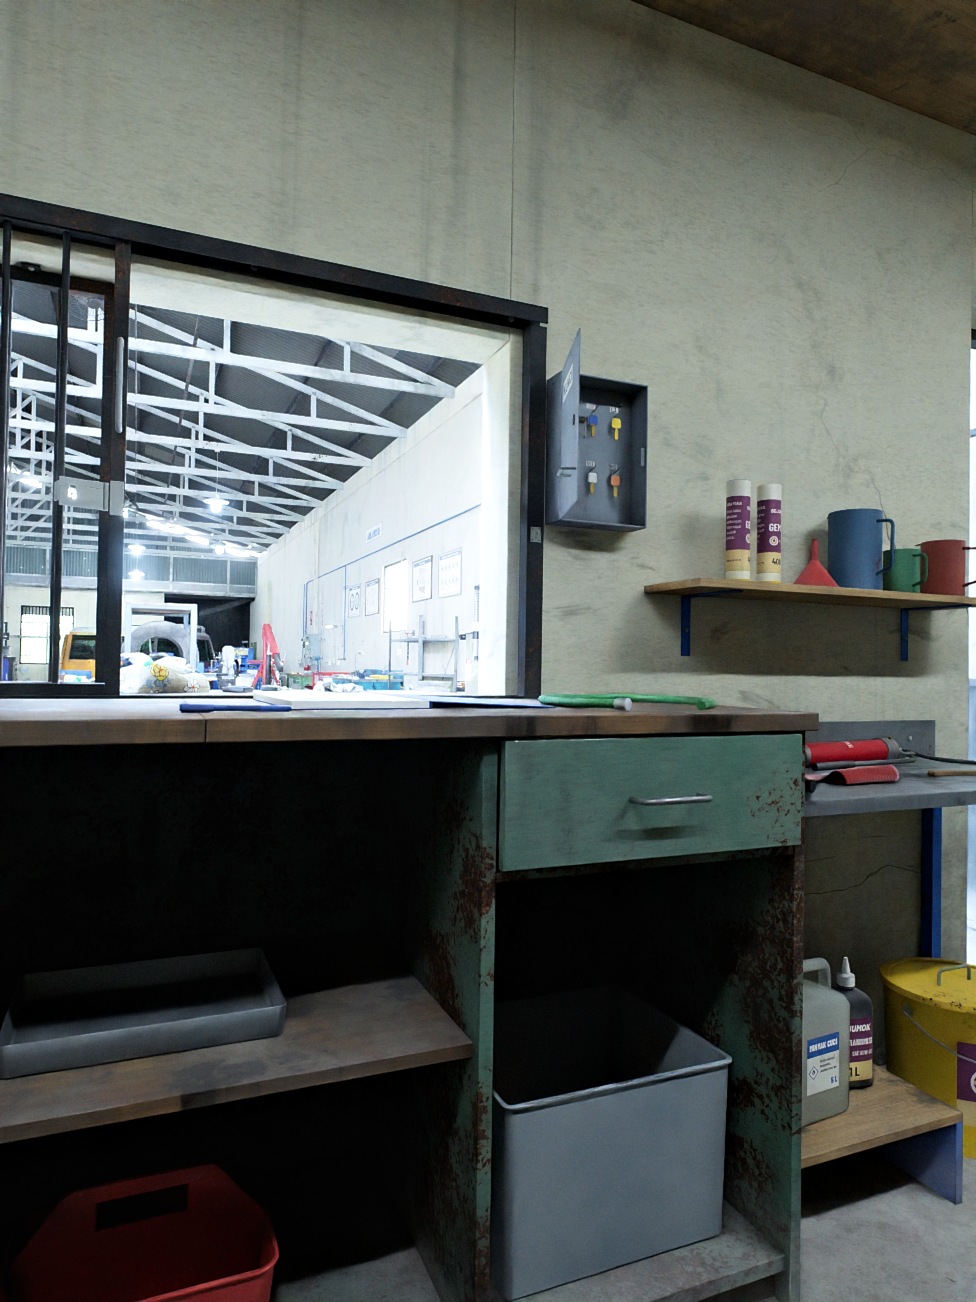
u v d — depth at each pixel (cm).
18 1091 100.4
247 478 1401.2
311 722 103.0
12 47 141.6
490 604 184.9
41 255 143.6
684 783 125.4
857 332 218.5
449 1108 123.3
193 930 150.7
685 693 195.6
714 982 153.9
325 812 160.4
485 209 176.3
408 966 142.9
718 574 199.8
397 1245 136.6
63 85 144.6
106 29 147.4
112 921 145.4
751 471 204.1
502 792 114.2
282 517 1789.6
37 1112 95.8
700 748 126.6
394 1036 117.0
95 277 151.6
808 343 211.8
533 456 176.0
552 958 179.6
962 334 234.5
